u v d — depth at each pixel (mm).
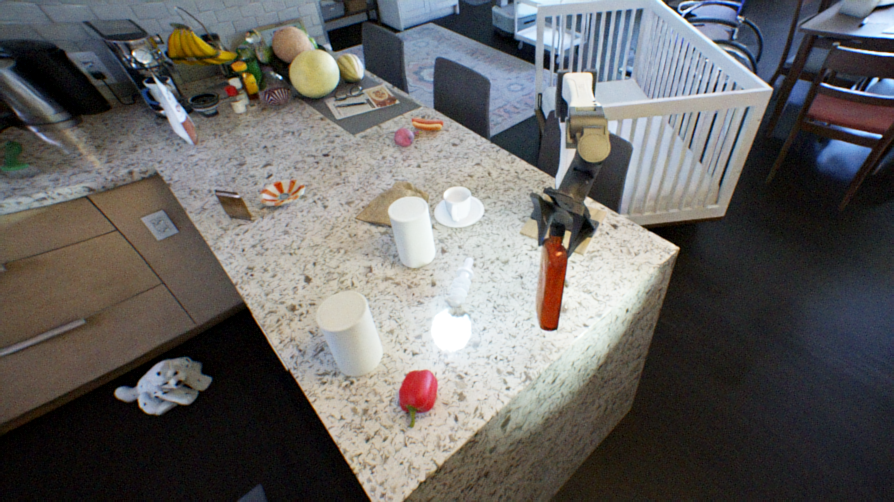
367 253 1331
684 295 2333
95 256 1769
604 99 3104
